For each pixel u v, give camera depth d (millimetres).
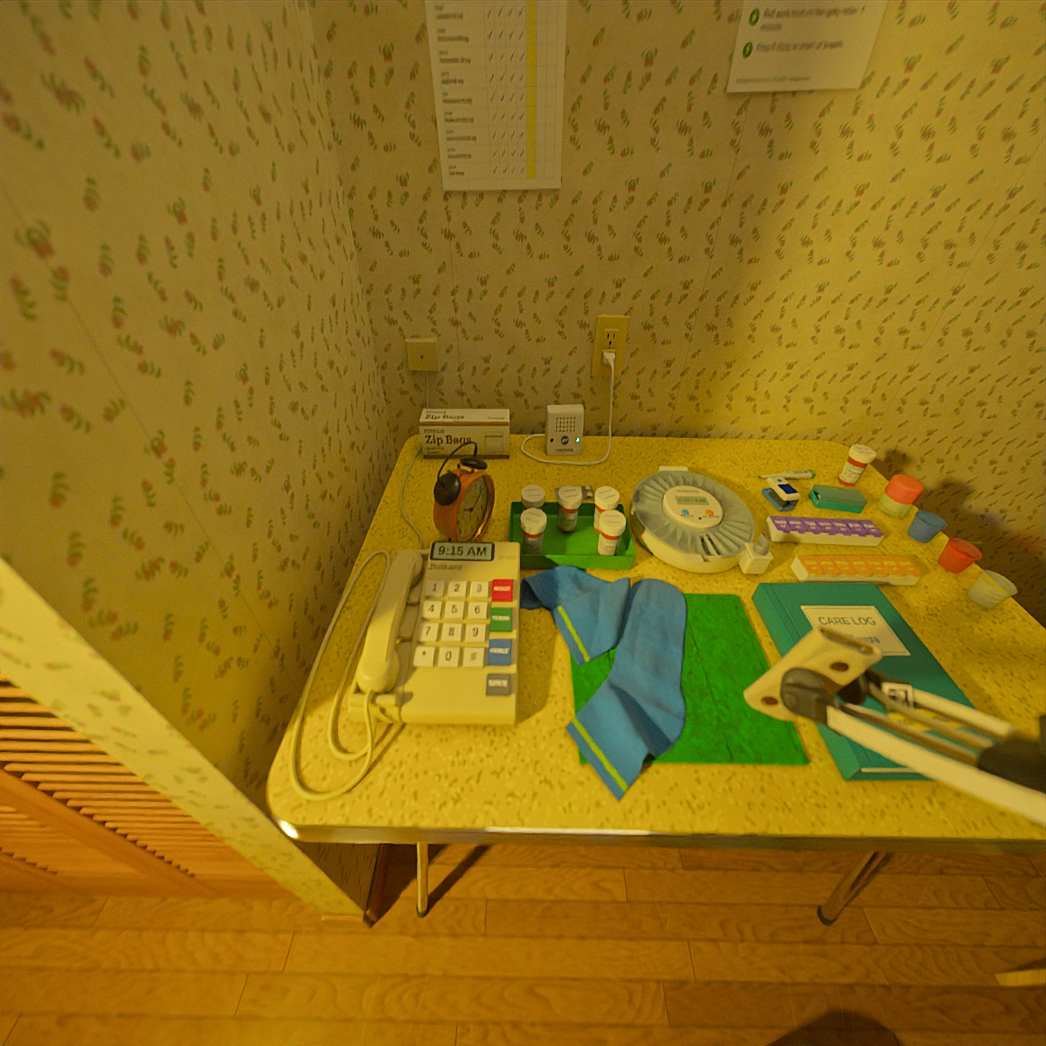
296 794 428
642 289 799
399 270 785
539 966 867
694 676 524
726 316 827
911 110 645
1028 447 993
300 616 593
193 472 396
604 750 457
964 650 563
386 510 757
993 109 644
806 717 339
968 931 915
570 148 677
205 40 403
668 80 629
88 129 297
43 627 289
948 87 630
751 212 725
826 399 927
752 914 930
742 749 462
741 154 679
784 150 675
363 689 456
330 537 682
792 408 941
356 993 835
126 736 388
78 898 933
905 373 890
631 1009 825
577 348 867
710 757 456
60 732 466
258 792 502
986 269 773
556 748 464
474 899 941
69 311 286
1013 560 1215
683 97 640
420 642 510
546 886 960
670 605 602
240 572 464
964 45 604
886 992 847
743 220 732
